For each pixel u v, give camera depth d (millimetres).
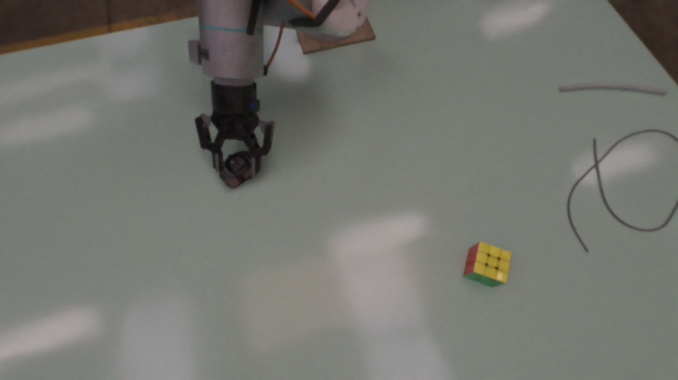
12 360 580
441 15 906
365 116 779
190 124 766
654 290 636
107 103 786
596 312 620
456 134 763
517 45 868
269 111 782
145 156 734
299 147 746
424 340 599
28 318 606
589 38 880
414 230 676
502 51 859
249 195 701
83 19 1924
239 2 513
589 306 624
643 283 641
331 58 845
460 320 612
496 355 591
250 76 566
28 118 768
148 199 696
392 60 844
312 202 697
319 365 582
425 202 699
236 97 579
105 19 1925
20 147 739
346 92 805
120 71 822
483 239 671
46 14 1936
